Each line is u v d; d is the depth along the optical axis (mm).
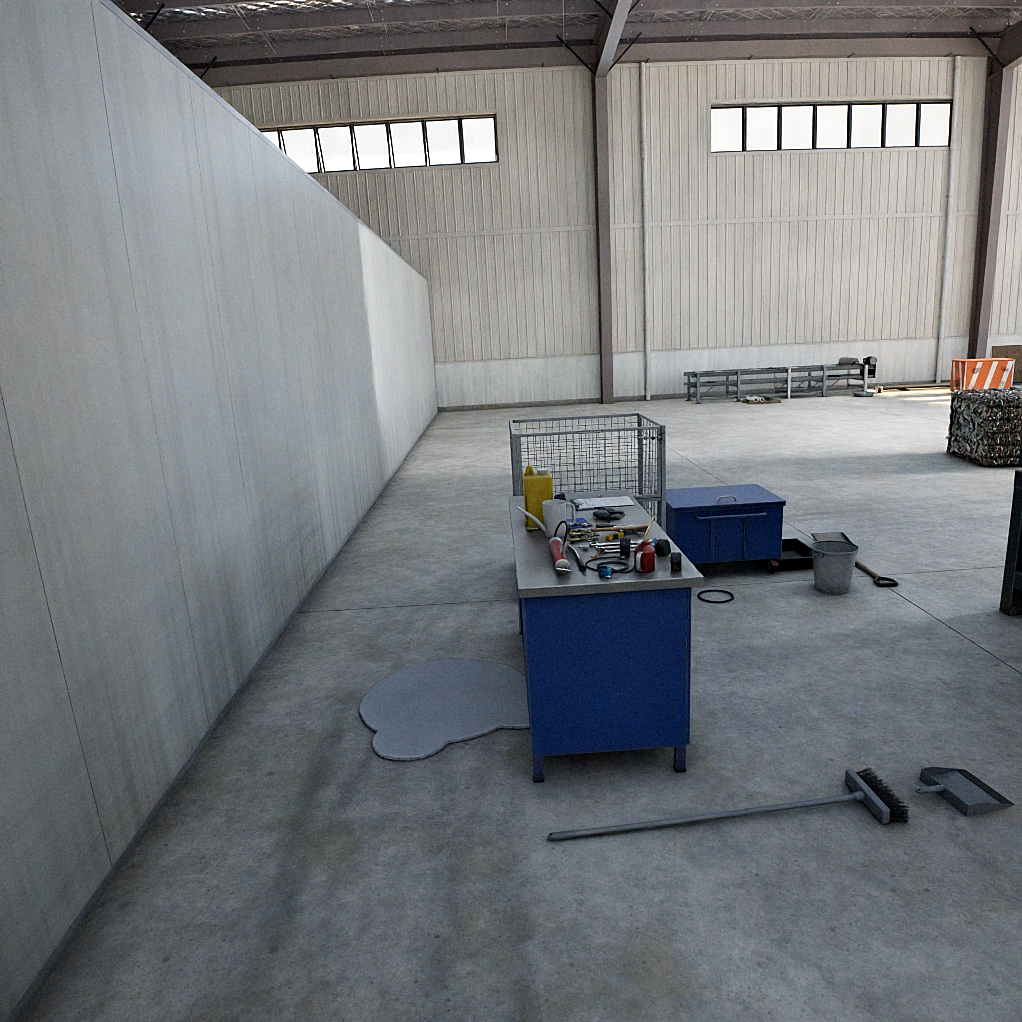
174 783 3005
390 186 16816
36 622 2180
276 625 4515
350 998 1978
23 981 1977
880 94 16611
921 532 5963
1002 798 2624
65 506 2370
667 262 17433
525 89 16382
